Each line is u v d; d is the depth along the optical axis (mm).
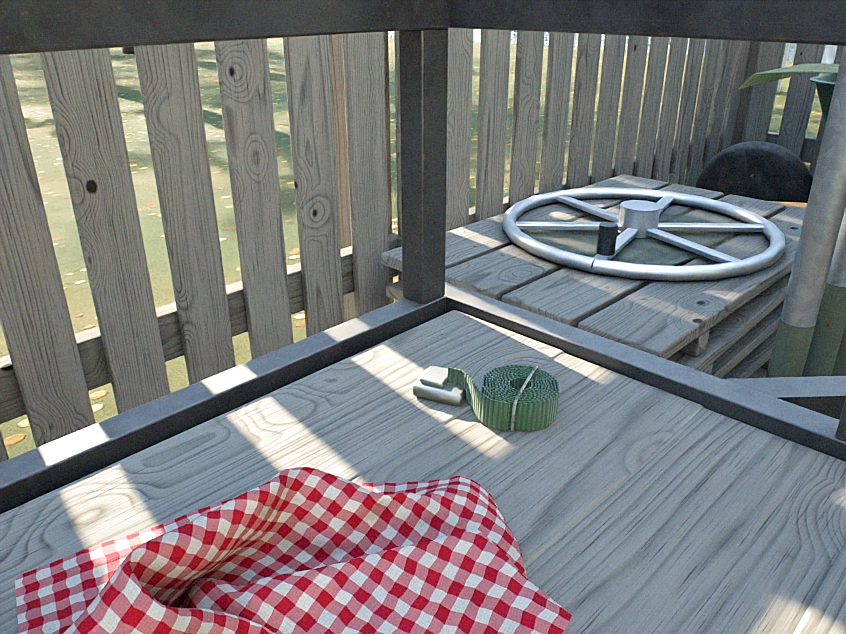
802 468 489
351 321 680
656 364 600
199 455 501
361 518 415
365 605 363
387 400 568
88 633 293
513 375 554
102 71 951
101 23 414
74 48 408
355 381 595
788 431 522
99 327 1068
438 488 444
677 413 551
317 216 1297
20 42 386
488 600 351
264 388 592
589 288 1204
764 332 1335
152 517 442
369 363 624
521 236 1380
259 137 1159
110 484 472
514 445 514
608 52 1841
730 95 2508
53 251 975
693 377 579
